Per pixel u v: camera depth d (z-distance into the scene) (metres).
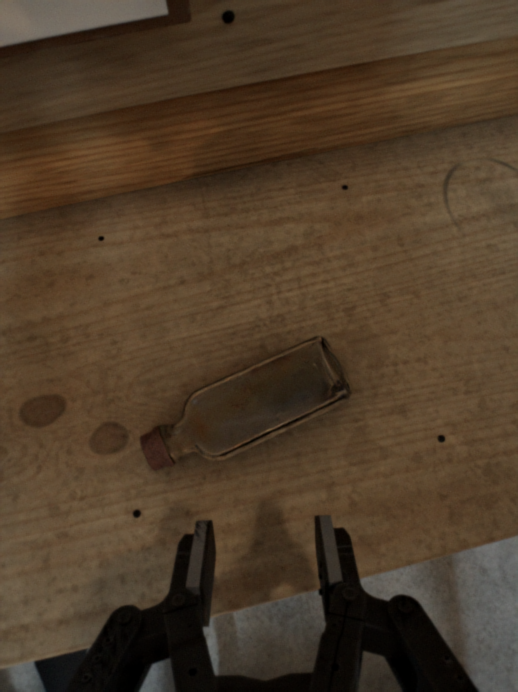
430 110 0.424
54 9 0.246
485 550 1.002
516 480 0.327
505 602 0.963
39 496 0.332
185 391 0.358
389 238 0.405
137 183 0.423
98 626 0.300
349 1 0.300
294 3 0.294
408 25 0.324
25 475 0.338
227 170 0.434
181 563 0.200
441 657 0.154
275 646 0.946
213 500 0.328
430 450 0.336
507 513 0.319
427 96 0.409
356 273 0.393
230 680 0.153
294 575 0.308
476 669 0.920
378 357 0.364
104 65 0.302
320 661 0.150
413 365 0.361
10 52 0.261
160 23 0.267
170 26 0.290
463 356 0.362
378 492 0.327
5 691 0.927
